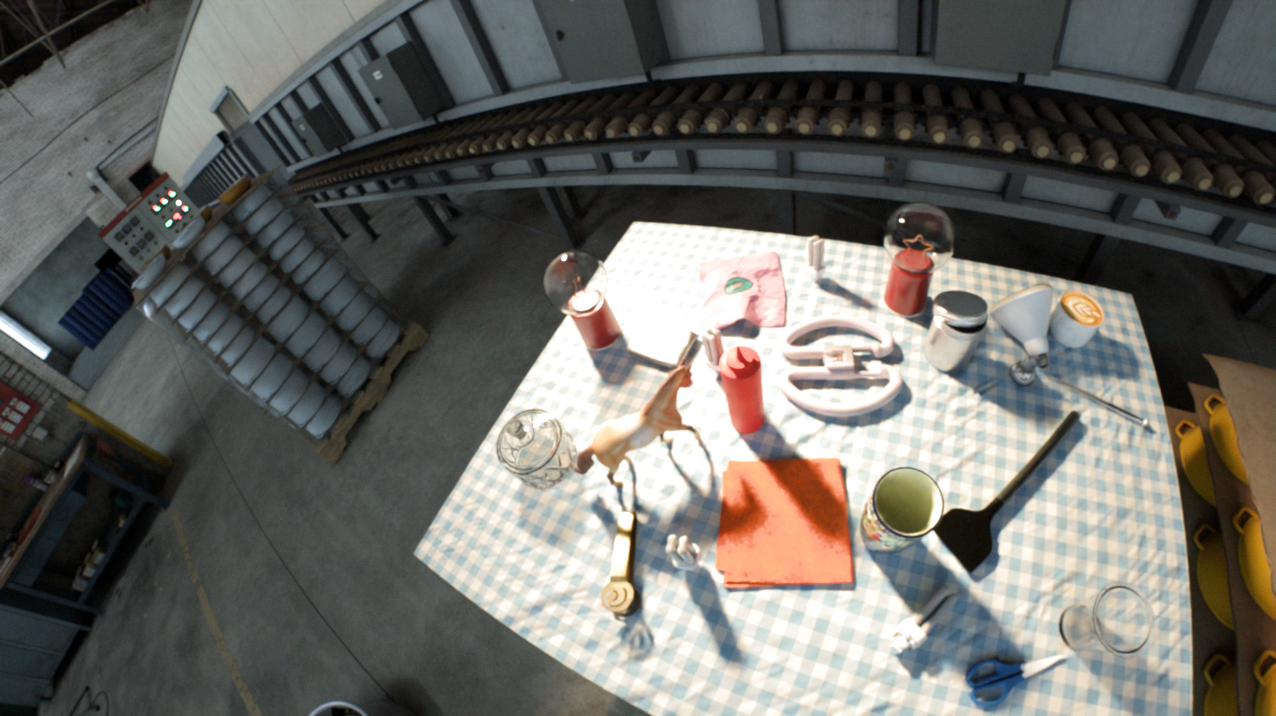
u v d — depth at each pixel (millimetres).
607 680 482
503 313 2541
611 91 1758
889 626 428
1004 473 486
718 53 1425
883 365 634
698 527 588
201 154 4311
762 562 523
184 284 1395
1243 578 361
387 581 1616
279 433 2515
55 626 1554
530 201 3397
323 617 1558
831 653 432
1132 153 699
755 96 1321
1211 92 608
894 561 475
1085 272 1232
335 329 2289
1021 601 382
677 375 582
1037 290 523
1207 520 510
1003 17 736
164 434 3214
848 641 434
